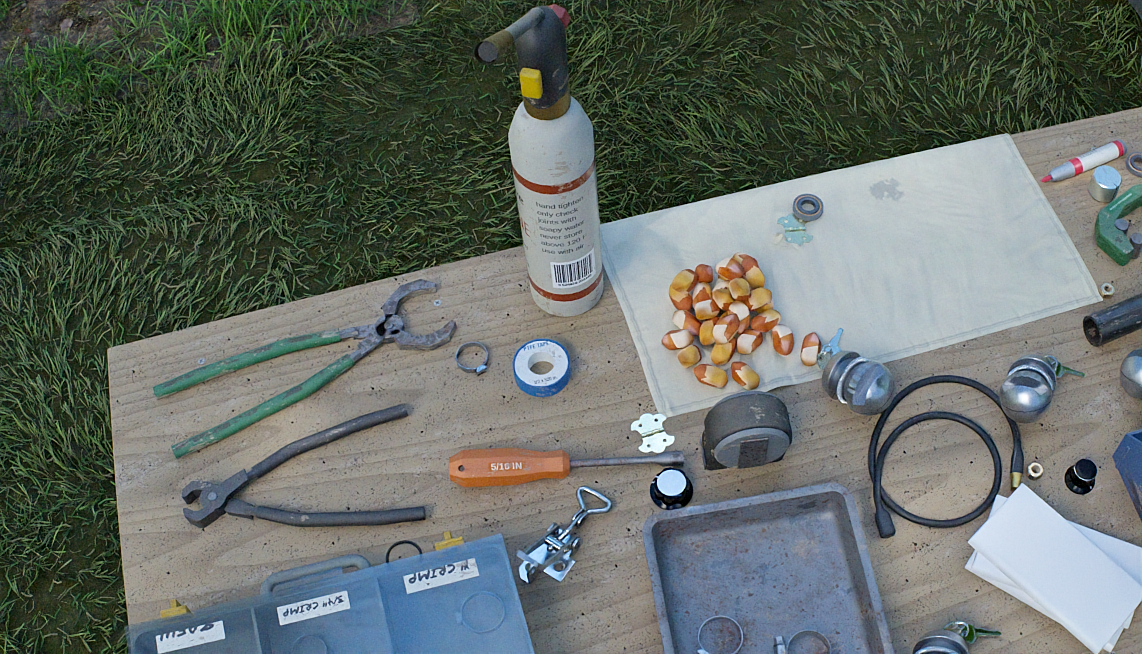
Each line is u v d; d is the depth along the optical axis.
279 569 1.097
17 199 2.329
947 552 1.077
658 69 2.411
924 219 1.274
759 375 1.182
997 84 2.371
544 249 1.139
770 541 1.089
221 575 1.095
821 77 2.385
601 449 1.150
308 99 2.392
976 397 1.159
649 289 1.241
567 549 1.074
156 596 1.085
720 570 1.077
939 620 1.043
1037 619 1.037
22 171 2.347
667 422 1.162
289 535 1.115
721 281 1.221
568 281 1.176
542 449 1.152
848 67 2.407
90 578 1.892
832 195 1.294
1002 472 1.115
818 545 1.085
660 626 1.019
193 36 2.550
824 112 2.345
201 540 1.115
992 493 1.097
